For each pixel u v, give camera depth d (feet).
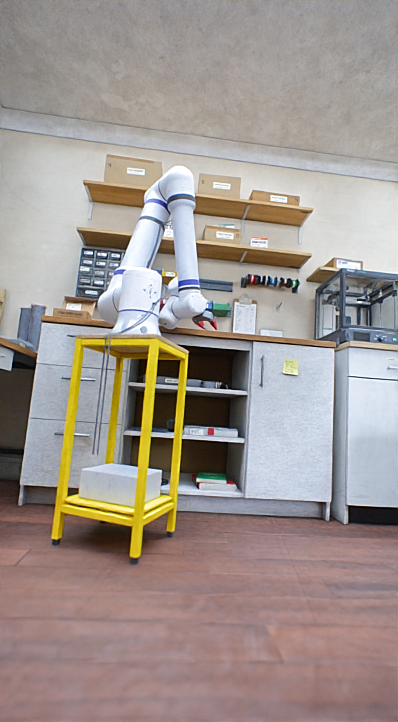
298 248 8.221
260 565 3.775
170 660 2.239
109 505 3.890
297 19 5.622
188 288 5.117
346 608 3.026
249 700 1.976
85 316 5.864
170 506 4.365
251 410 5.758
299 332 7.935
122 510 3.746
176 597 2.995
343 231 8.397
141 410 7.272
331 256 8.275
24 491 5.342
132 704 1.893
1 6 5.758
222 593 3.120
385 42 5.874
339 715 1.928
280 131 7.779
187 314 5.214
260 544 4.411
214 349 7.002
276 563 3.858
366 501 5.576
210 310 7.345
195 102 7.206
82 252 7.239
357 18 5.561
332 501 6.008
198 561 3.763
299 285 8.094
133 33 5.994
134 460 7.120
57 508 3.958
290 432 5.769
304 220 8.003
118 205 7.943
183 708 1.891
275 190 8.375
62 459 4.041
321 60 6.215
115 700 1.911
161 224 5.336
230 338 5.905
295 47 6.031
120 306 4.470
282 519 5.582
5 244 7.572
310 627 2.709
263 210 7.758
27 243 7.621
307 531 5.058
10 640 2.322
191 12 5.626
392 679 2.232
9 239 7.595
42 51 6.418
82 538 4.162
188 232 5.153
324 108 7.140
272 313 7.936
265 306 7.943
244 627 2.642
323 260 8.240
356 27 5.683
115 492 3.955
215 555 3.956
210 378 7.503
